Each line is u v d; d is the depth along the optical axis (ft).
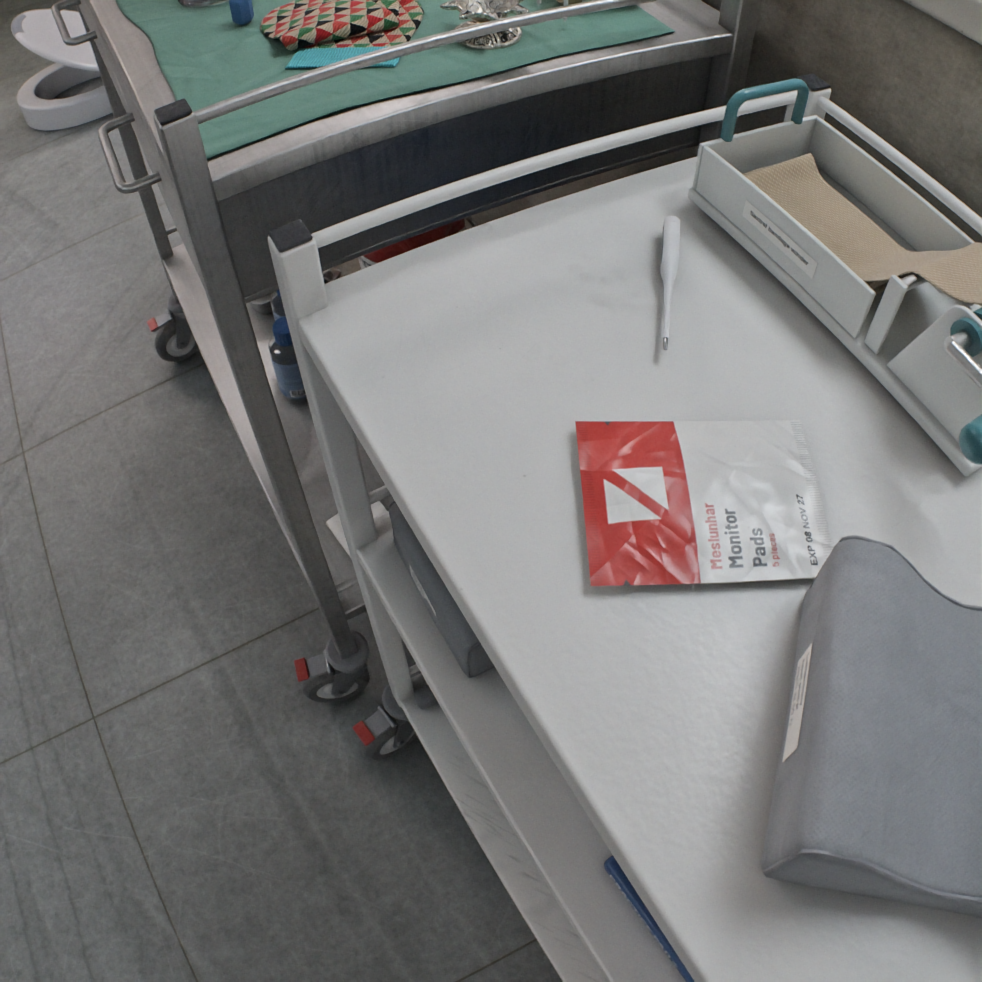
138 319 5.621
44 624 4.373
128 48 2.135
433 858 3.758
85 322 5.634
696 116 1.894
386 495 2.448
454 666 2.334
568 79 1.990
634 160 2.448
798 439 1.540
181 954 3.470
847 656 1.113
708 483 1.466
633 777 1.240
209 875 3.684
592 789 1.231
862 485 1.514
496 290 1.778
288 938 3.538
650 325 1.723
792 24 2.274
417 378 1.649
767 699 1.300
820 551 1.413
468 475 1.528
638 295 1.771
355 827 3.834
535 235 1.875
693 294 1.775
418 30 2.072
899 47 1.978
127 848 3.733
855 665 1.105
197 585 4.512
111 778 3.921
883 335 1.573
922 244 1.778
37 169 6.815
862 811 1.000
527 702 1.310
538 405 1.611
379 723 3.711
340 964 3.480
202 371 5.334
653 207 1.936
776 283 1.800
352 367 1.666
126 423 5.120
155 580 4.527
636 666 1.335
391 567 2.497
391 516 2.372
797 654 1.306
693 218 1.917
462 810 3.345
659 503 1.449
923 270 1.491
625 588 1.408
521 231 1.883
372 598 2.802
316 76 1.670
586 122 2.236
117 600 4.459
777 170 1.854
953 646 1.227
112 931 3.507
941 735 1.147
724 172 1.765
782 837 1.075
